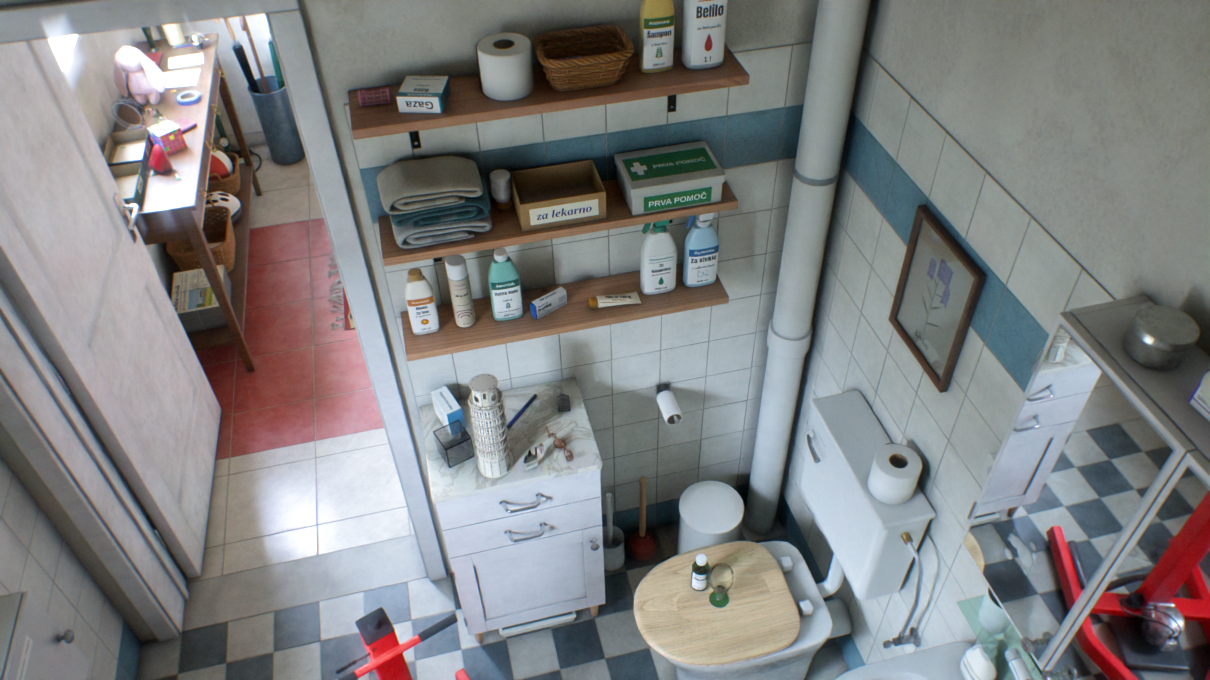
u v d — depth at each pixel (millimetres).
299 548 3282
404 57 1909
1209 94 1216
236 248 4254
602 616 3072
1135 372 1269
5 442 2328
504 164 2138
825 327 2598
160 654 2993
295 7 1769
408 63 1920
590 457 2460
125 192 3367
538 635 3023
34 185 2422
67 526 2583
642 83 1930
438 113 1851
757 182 2362
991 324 1800
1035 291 1645
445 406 2486
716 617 2557
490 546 2588
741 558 2695
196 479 3318
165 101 3862
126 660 2878
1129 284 1422
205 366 3962
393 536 3313
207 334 3828
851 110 2204
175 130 3528
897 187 2057
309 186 4958
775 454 2986
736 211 2410
